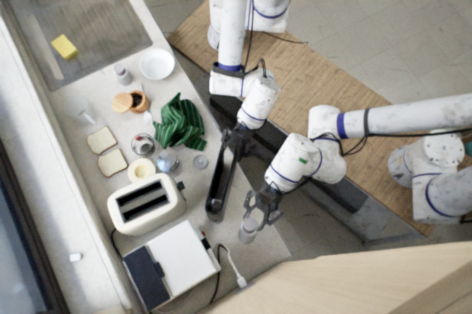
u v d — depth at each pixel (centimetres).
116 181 155.6
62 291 127.9
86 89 168.3
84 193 146.0
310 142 112.4
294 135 110.2
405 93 264.8
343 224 236.5
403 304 29.0
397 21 283.1
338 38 278.1
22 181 139.5
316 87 180.4
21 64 154.4
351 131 114.5
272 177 112.6
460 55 274.5
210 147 160.4
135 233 140.4
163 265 115.4
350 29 280.6
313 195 226.9
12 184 134.5
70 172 140.7
